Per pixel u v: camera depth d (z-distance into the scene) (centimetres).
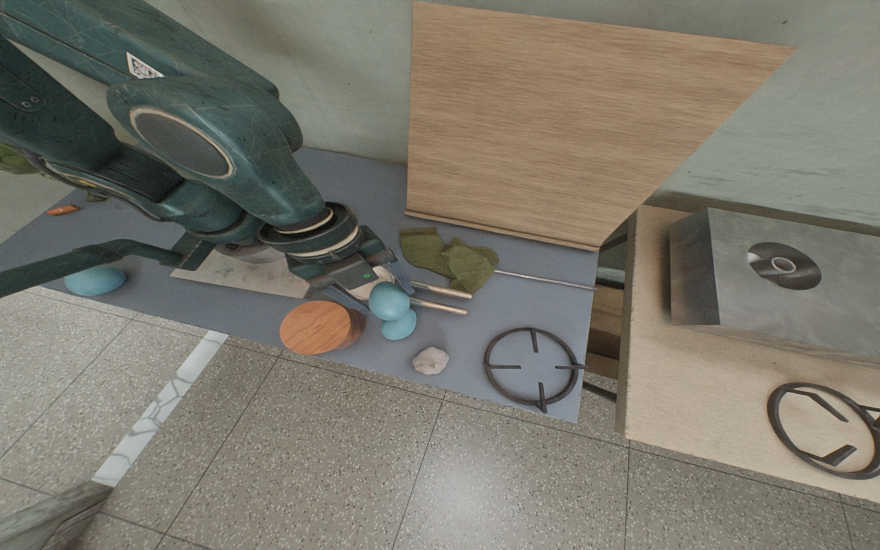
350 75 37.9
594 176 34.6
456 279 41.7
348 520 82.6
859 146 31.4
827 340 29.4
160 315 39.4
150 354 104.4
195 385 99.6
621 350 38.8
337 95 42.1
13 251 44.0
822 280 32.8
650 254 44.4
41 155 18.3
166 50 8.8
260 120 9.8
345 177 52.8
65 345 105.5
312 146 58.2
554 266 44.2
